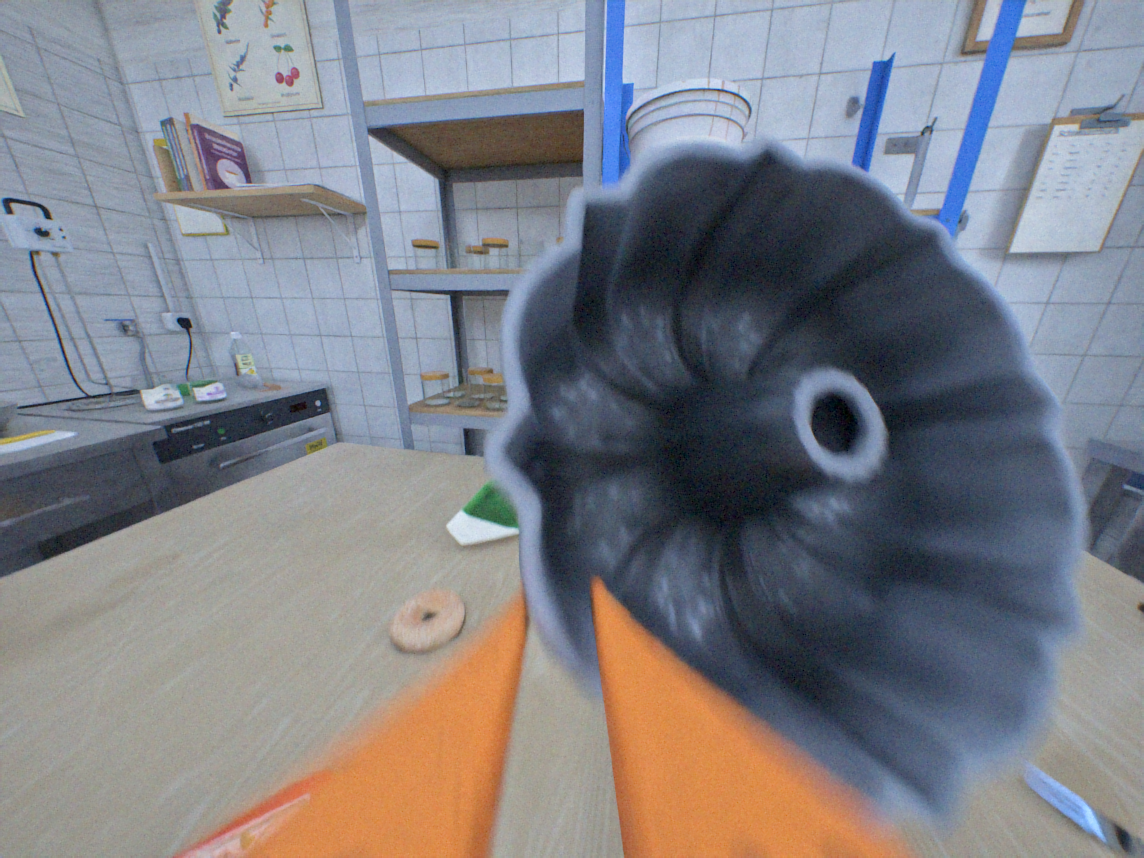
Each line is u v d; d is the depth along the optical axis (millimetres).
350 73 798
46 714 341
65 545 1250
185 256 1494
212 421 1145
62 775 297
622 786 56
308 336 1513
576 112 832
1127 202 959
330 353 1520
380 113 816
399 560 556
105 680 373
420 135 951
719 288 225
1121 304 1027
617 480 201
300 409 1439
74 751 313
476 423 1023
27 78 1115
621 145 1084
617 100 715
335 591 494
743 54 998
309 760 309
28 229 984
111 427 944
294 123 1257
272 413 1331
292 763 307
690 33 1003
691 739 56
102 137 1274
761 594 205
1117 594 505
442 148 1026
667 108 763
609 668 78
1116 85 896
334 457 938
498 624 95
